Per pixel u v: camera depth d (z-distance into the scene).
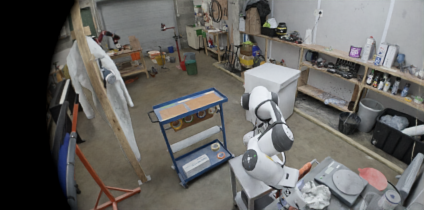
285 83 2.545
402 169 2.183
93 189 1.944
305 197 1.016
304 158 2.458
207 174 2.232
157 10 6.138
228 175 2.224
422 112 2.339
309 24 3.350
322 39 3.252
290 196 0.637
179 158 2.268
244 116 3.292
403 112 2.560
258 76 2.619
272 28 3.761
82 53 1.233
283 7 3.674
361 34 2.686
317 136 2.838
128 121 1.881
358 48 2.599
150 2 5.885
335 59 3.189
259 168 0.571
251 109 0.833
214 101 1.911
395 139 2.289
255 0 3.782
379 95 2.782
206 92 2.078
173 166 2.220
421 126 2.070
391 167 2.254
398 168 2.202
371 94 2.882
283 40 3.604
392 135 2.306
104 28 5.283
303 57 3.726
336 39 3.043
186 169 2.015
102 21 5.156
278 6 3.765
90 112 1.533
